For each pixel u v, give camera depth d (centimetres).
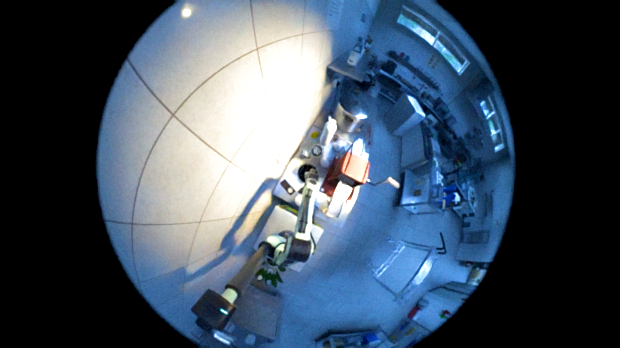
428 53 85.4
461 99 91.1
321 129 105.4
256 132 32.9
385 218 156.2
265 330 31.4
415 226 150.7
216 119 17.2
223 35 7.3
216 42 7.4
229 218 37.4
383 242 142.3
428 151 125.7
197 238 20.6
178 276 10.0
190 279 15.0
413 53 116.4
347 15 27.6
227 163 26.4
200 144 16.0
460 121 134.2
